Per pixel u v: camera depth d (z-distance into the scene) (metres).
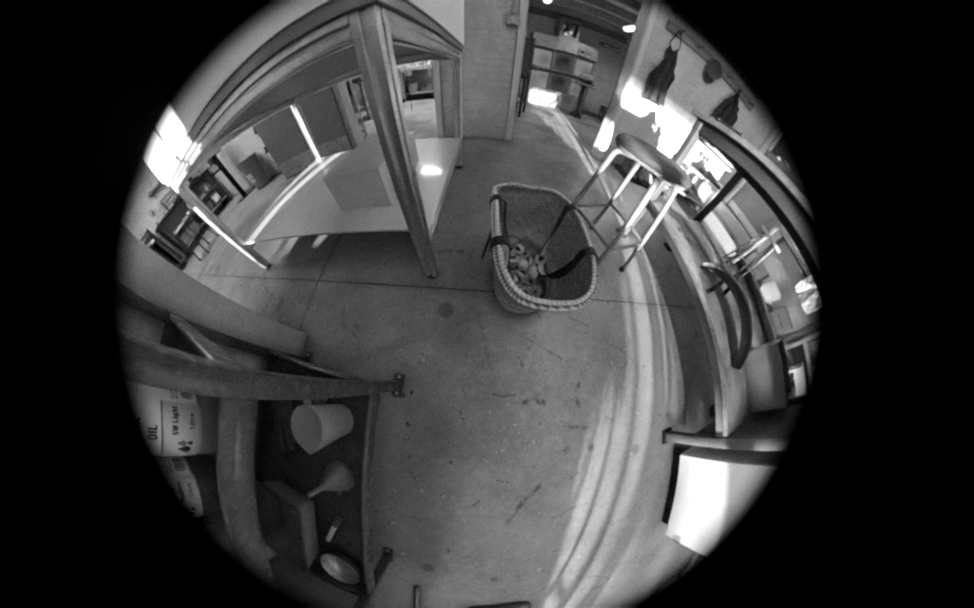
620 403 0.503
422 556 0.258
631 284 0.732
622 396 0.514
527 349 0.614
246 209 1.252
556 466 0.427
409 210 0.436
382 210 0.601
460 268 0.762
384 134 0.248
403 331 0.644
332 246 0.839
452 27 0.250
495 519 0.346
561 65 2.098
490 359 0.601
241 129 0.328
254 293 0.716
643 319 0.649
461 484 0.413
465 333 0.642
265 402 0.346
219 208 1.554
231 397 0.075
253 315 0.371
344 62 0.284
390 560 0.225
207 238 1.152
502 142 1.432
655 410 0.466
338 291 0.717
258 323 0.390
